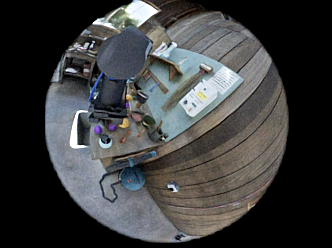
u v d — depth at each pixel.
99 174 0.467
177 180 0.479
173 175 0.511
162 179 0.585
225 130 0.320
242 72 0.225
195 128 0.445
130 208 0.377
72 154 0.295
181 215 0.344
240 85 0.252
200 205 0.288
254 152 0.174
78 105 0.626
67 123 0.367
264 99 0.139
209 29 0.281
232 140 0.286
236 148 0.262
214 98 0.340
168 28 0.791
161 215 0.463
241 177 0.187
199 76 0.403
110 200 0.309
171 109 0.564
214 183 0.295
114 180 0.560
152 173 0.688
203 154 0.388
